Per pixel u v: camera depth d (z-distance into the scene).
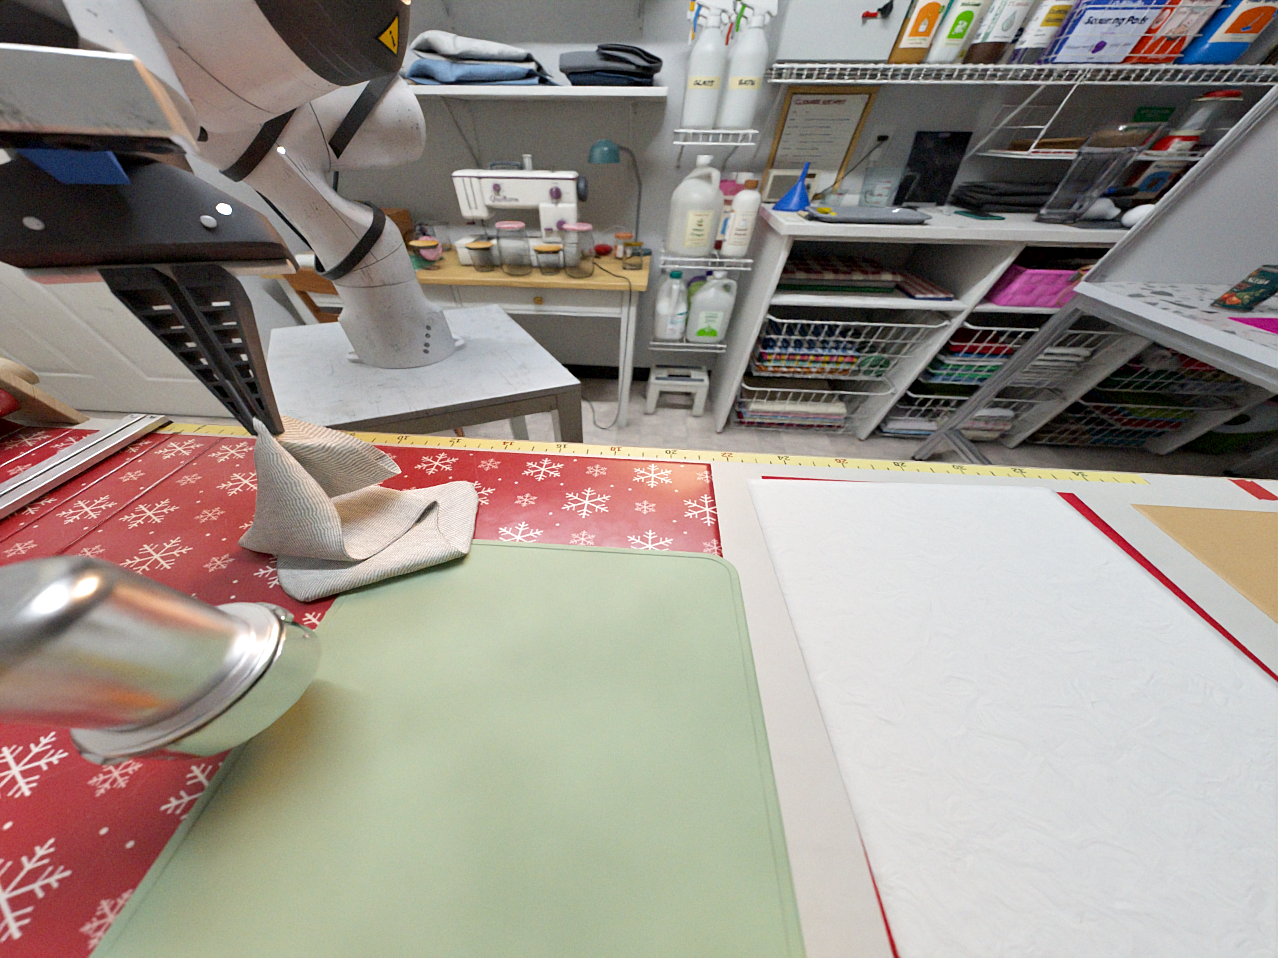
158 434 0.401
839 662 0.234
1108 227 1.099
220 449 0.383
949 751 0.201
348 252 0.511
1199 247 1.020
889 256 1.609
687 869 0.168
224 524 0.311
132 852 0.171
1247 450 1.767
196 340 0.212
